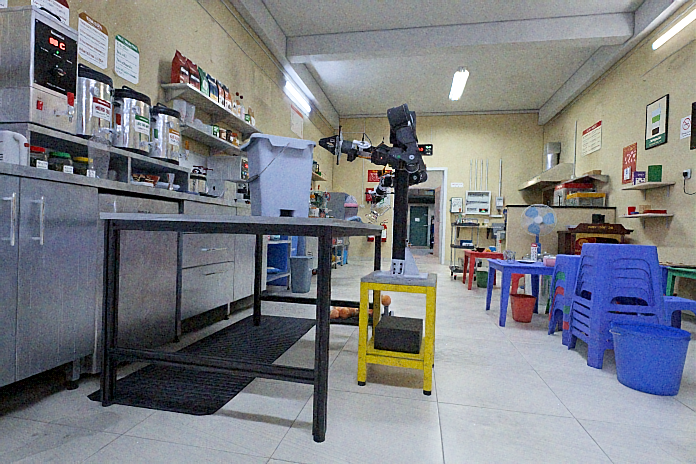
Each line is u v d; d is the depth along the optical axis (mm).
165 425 1255
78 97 1923
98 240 1555
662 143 3900
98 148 1967
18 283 1243
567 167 6176
